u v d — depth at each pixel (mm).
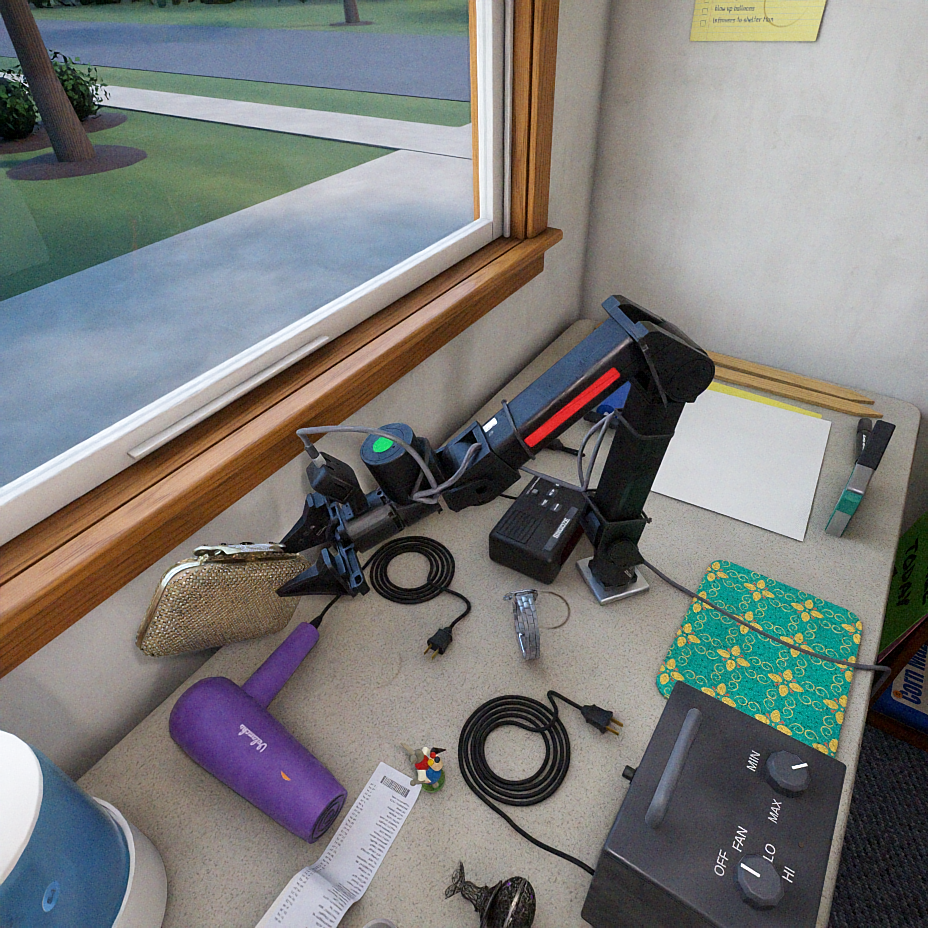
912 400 1271
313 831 627
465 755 717
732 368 1333
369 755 726
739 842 464
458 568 937
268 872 637
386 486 651
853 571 908
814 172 1144
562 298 1471
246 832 667
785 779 482
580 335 1471
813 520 989
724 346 1433
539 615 868
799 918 427
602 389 640
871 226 1142
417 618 871
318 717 764
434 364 1095
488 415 1236
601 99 1280
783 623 839
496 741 733
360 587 629
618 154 1324
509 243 1196
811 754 511
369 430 598
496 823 665
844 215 1156
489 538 912
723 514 1006
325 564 630
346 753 728
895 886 1225
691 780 499
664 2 1127
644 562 905
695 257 1355
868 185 1110
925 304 1163
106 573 663
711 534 973
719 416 1203
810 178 1153
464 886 606
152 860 609
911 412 1198
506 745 729
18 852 431
